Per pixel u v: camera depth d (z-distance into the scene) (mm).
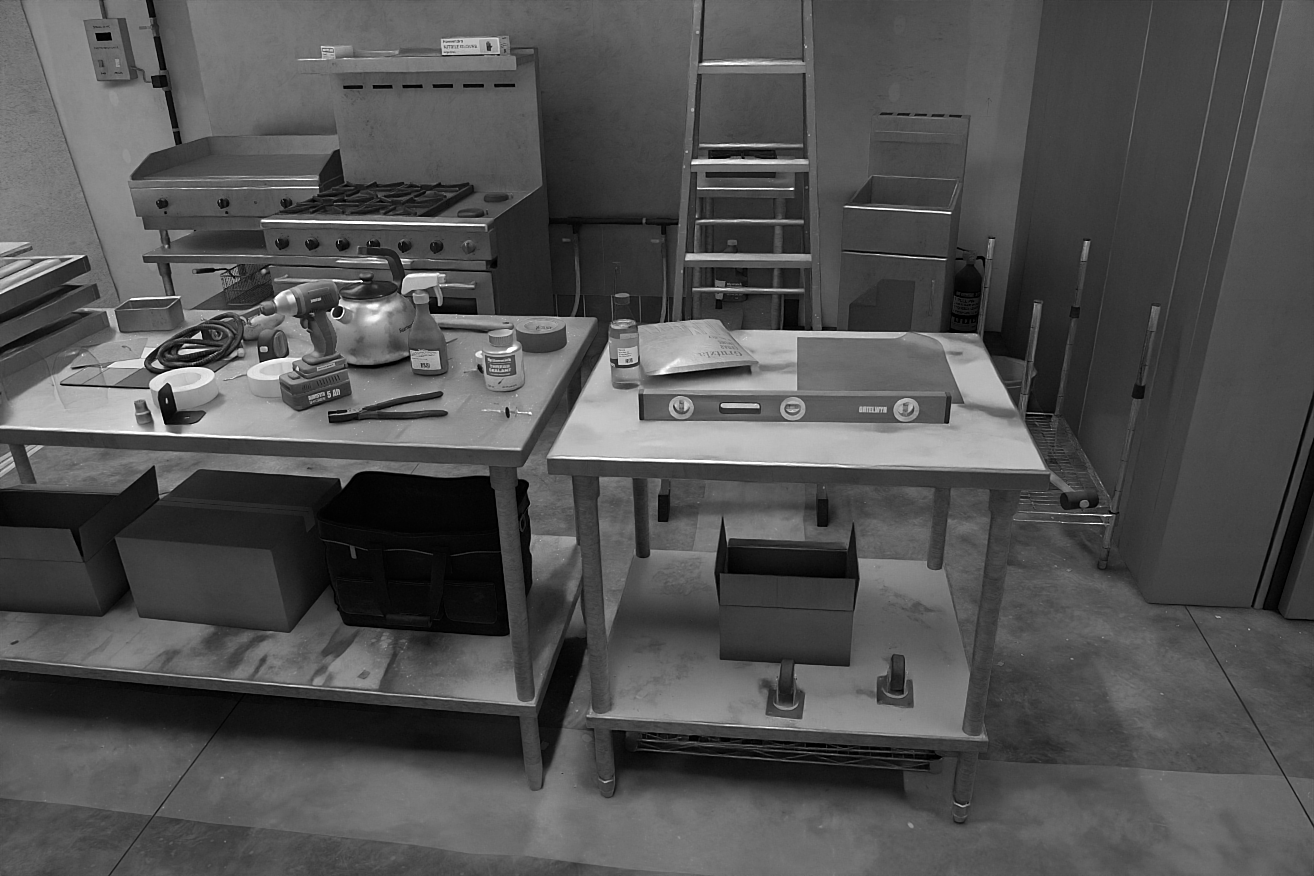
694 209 3653
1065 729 2377
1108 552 2982
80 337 2400
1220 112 2446
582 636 2761
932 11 4391
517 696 2117
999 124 4562
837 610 2163
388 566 2261
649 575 2597
